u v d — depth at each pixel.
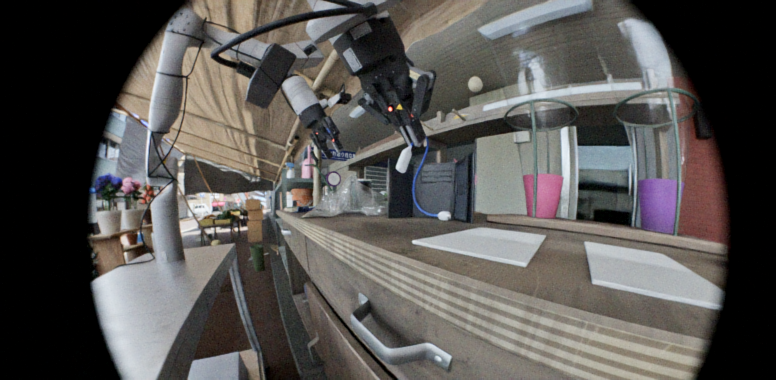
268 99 0.109
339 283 0.269
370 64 0.155
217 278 0.338
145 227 0.675
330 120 0.435
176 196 0.335
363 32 0.127
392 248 0.116
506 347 0.057
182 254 0.365
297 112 0.422
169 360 0.089
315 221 0.276
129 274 0.189
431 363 0.134
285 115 1.373
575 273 0.068
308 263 0.454
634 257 0.077
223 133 1.836
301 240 0.487
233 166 3.999
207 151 2.970
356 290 0.224
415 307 0.142
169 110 0.219
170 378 0.080
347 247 0.150
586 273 0.066
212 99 1.006
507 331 0.057
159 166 0.265
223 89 0.914
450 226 0.235
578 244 0.130
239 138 1.989
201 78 0.725
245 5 0.330
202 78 0.729
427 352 0.131
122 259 0.420
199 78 0.718
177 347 0.112
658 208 0.132
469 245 0.118
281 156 2.641
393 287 0.106
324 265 0.322
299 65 0.122
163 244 0.301
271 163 3.156
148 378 0.055
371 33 0.130
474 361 0.104
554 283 0.060
